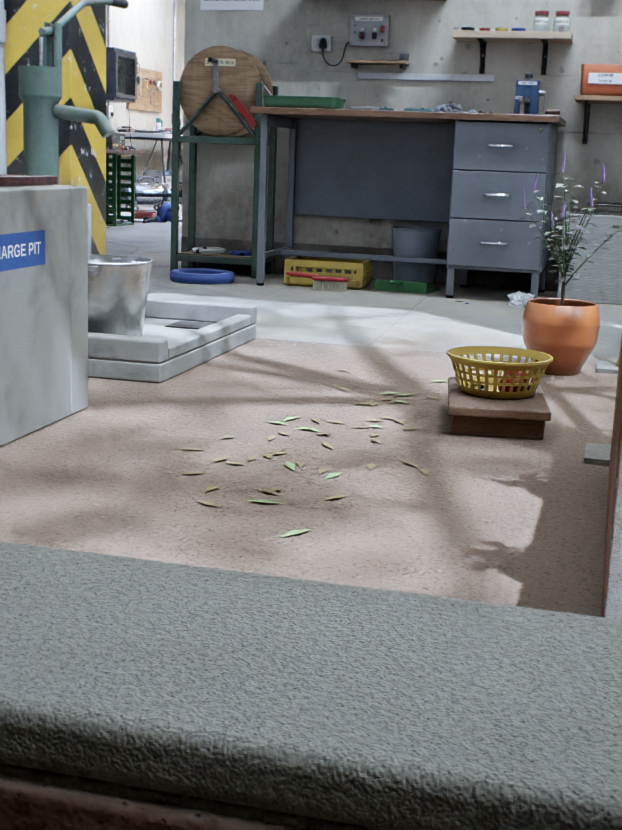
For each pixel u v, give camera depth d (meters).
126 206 11.382
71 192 2.544
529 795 0.239
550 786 0.240
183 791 0.258
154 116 13.840
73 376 2.634
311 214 5.768
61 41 3.466
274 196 5.837
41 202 2.416
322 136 5.680
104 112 4.133
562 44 5.386
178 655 0.295
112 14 12.489
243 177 5.881
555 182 5.512
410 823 0.245
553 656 0.303
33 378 2.451
